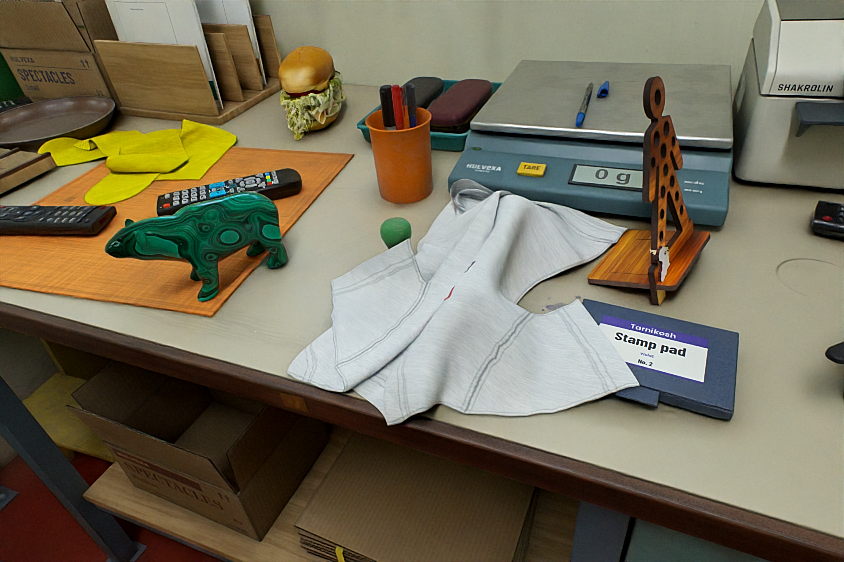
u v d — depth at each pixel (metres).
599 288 0.517
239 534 0.962
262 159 0.802
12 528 1.284
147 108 0.975
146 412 1.043
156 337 0.510
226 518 0.944
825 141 0.579
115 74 0.956
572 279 0.530
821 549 0.322
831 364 0.425
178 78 0.908
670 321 0.452
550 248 0.528
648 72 0.768
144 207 0.709
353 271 0.545
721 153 0.600
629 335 0.443
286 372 0.461
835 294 0.486
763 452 0.370
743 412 0.396
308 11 1.024
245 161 0.801
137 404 1.021
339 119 0.915
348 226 0.641
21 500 1.340
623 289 0.513
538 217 0.528
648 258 0.519
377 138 0.630
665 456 0.373
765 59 0.588
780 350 0.440
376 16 0.980
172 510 1.009
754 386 0.414
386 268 0.526
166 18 0.872
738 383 0.417
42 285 0.586
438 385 0.405
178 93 0.927
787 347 0.442
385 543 0.857
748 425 0.387
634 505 0.362
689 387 0.397
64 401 1.293
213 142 0.848
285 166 0.777
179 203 0.671
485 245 0.473
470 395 0.418
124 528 1.258
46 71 1.018
